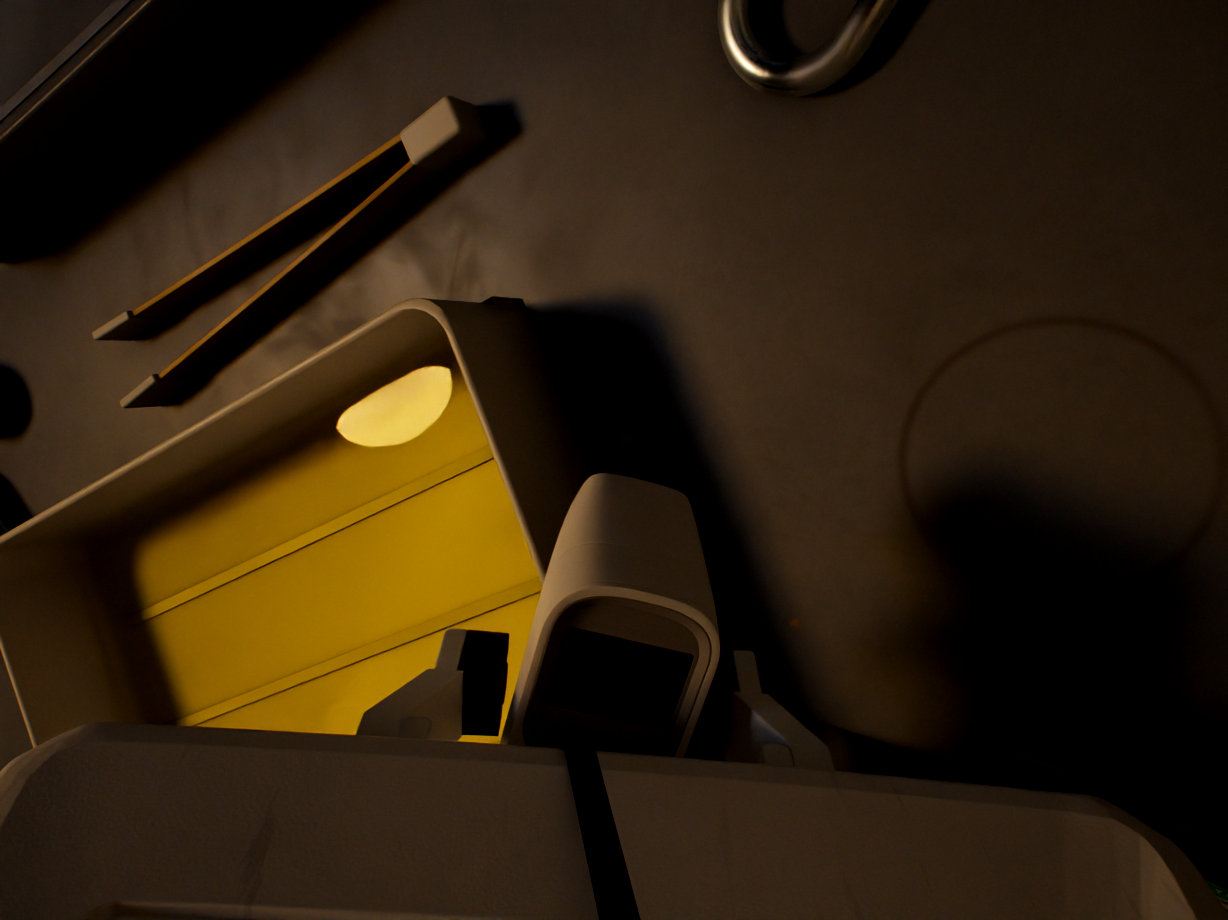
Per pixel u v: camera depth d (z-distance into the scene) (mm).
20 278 425
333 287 349
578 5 294
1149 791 248
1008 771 251
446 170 322
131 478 347
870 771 271
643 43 286
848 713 280
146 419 401
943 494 261
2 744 467
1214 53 226
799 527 280
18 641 383
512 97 307
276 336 364
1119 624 246
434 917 150
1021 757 250
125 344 401
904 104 255
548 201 306
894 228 259
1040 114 242
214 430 325
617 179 294
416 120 306
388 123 330
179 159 376
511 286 315
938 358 258
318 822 164
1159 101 231
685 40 280
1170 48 229
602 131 295
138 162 385
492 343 283
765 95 271
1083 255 241
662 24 283
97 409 413
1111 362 241
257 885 153
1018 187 245
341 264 346
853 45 251
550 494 280
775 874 162
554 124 302
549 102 302
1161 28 230
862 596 274
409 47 323
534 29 301
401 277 335
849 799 177
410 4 321
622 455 304
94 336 384
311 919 151
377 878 155
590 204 299
